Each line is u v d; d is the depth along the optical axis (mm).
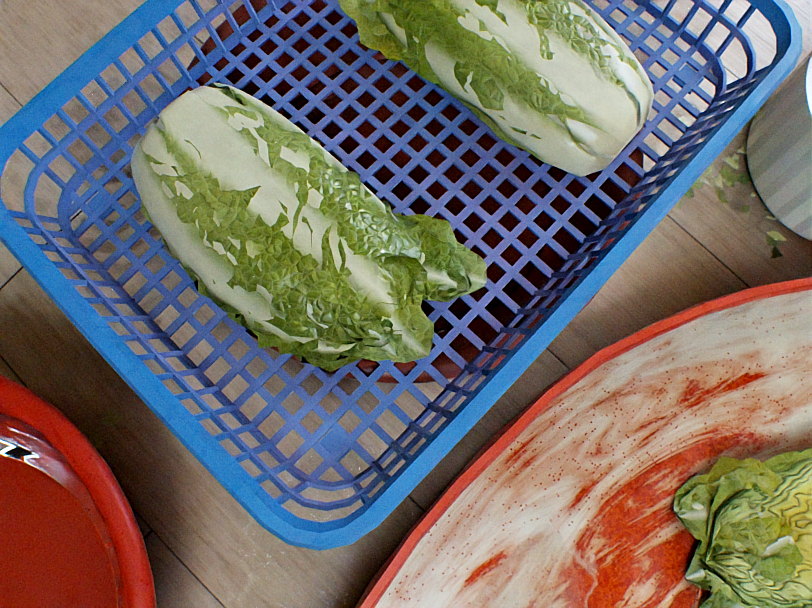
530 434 614
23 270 660
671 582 586
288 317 484
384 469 461
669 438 615
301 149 512
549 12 531
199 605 588
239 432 478
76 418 626
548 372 634
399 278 491
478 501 604
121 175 548
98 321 450
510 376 435
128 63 713
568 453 613
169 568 595
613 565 590
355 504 608
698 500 591
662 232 665
